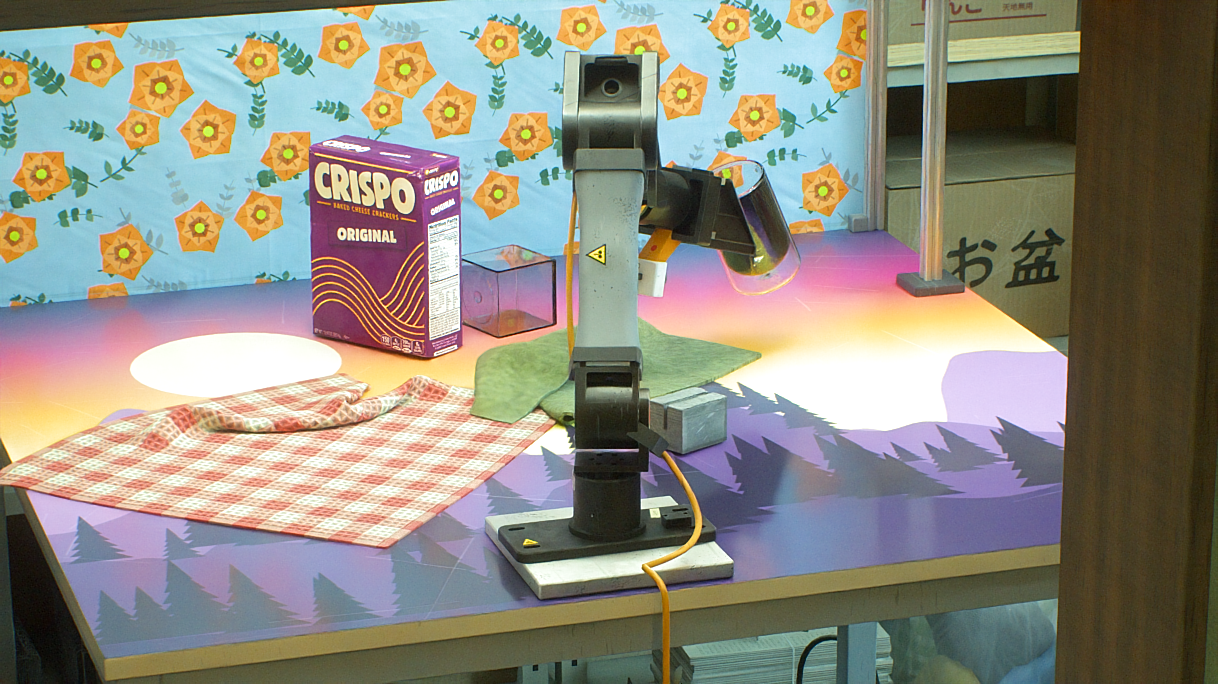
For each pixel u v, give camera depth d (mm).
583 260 3189
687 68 4097
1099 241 1350
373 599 3103
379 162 3706
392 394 3582
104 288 3971
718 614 3154
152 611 3079
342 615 3068
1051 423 3544
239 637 3022
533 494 3355
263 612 3076
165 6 1127
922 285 3960
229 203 3983
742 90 4127
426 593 3116
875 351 3771
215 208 3980
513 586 3131
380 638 3050
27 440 3511
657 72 3252
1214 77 1246
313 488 3367
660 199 3571
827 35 4137
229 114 3949
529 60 4036
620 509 3160
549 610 3090
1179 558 1311
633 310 3179
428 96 4013
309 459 3445
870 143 4178
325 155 3748
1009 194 4924
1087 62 1343
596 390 3154
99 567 3180
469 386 3665
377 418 3561
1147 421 1325
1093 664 1398
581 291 3184
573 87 3237
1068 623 1418
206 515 3298
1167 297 1297
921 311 3907
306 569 3173
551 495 3353
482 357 3643
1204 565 1310
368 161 3714
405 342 3748
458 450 3468
